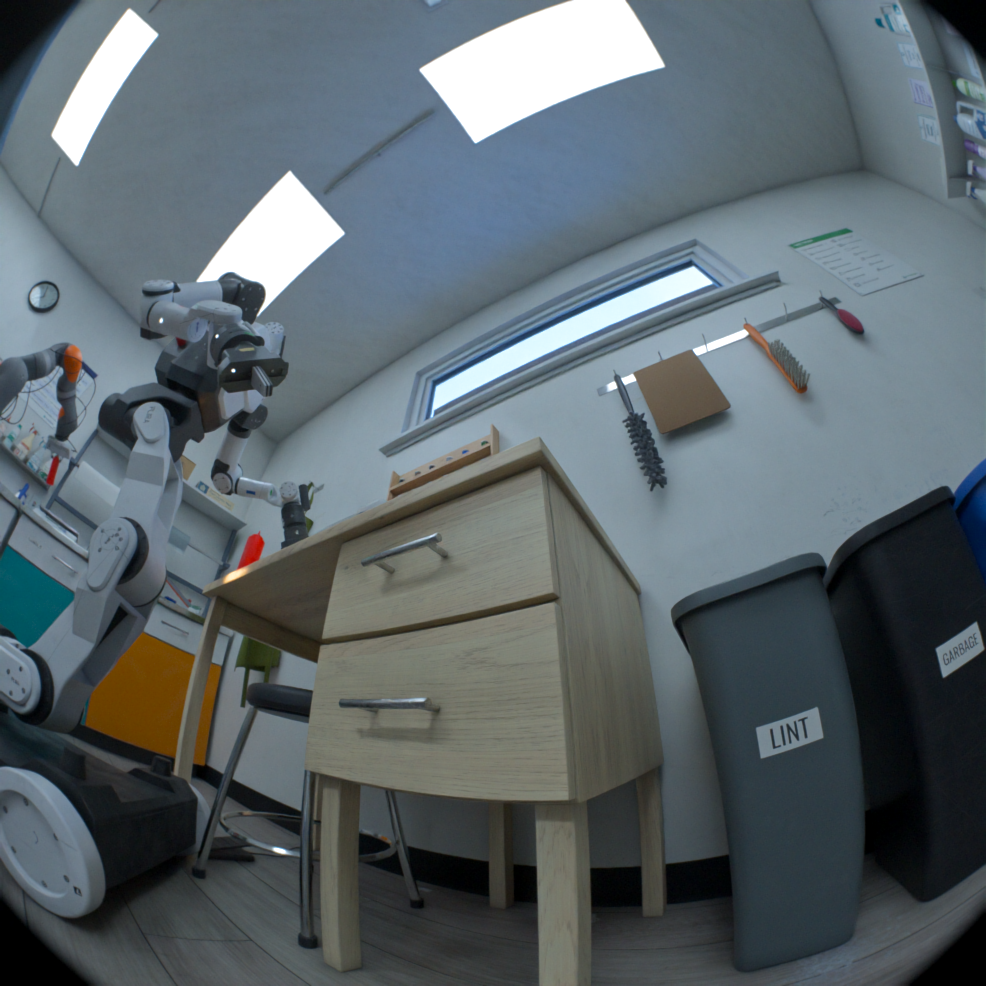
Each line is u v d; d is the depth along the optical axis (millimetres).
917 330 693
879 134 829
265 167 1477
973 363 517
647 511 975
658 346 1301
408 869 527
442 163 1624
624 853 523
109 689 1017
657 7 781
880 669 308
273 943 211
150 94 788
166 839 297
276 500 1299
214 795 1031
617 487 1069
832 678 306
